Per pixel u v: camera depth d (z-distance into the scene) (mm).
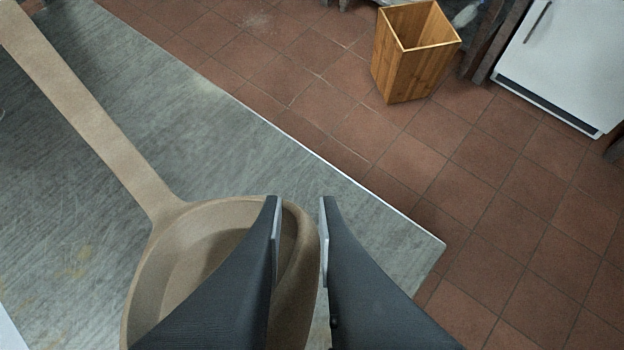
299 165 509
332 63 1777
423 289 1339
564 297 1349
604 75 1416
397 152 1582
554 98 1595
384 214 484
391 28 1458
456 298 1331
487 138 1635
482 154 1598
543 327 1300
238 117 538
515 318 1309
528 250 1421
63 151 501
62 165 492
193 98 549
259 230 106
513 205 1500
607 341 1288
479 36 1576
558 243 1439
